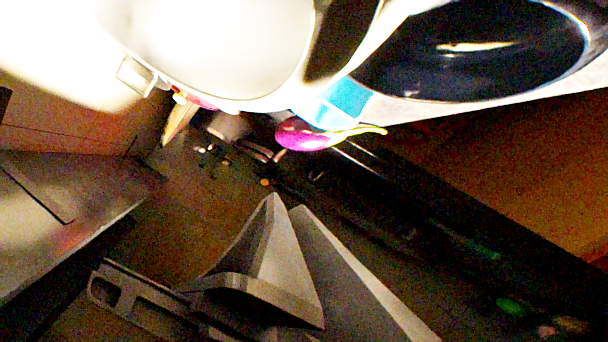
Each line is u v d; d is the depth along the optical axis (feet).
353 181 2.188
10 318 1.342
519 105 2.411
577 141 1.842
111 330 4.197
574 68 0.341
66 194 1.125
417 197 1.642
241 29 0.575
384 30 0.200
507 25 0.468
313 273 0.313
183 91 1.693
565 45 0.403
